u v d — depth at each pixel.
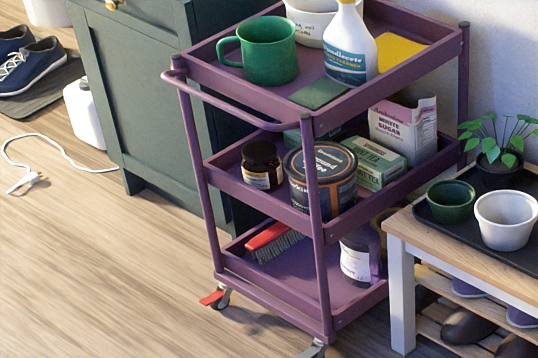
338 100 2.209
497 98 2.518
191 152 2.533
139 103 2.821
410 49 2.404
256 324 2.827
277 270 2.806
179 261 3.011
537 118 2.472
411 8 2.526
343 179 2.387
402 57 2.385
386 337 2.764
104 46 2.763
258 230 2.843
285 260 2.829
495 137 2.601
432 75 2.616
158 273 2.983
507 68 2.440
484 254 2.332
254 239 2.810
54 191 3.257
